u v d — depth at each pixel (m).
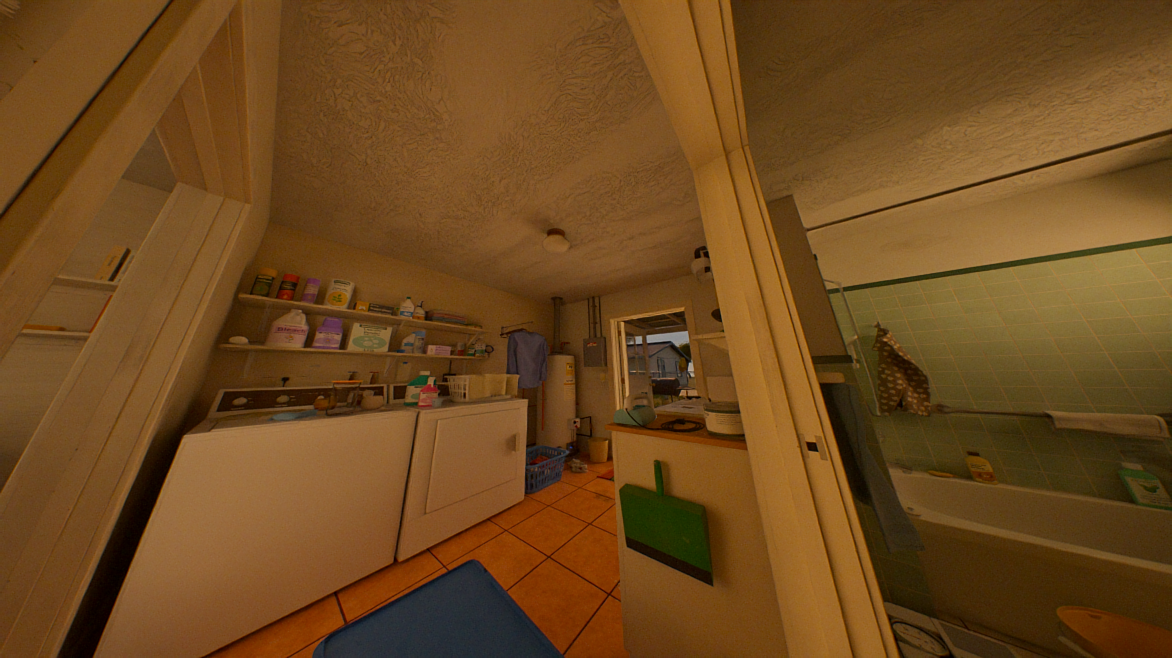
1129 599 0.734
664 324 4.844
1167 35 0.748
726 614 0.623
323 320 1.549
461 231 1.723
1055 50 0.780
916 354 1.526
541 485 1.901
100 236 1.164
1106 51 0.784
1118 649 0.666
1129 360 1.146
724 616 0.625
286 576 0.908
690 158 0.768
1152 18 0.711
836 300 1.800
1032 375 1.282
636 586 0.762
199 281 0.826
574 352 3.247
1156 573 0.715
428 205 1.457
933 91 0.891
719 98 0.597
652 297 2.721
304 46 0.752
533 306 3.284
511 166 1.191
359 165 1.176
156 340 0.748
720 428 0.724
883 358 1.570
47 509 0.596
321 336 1.495
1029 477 1.230
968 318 1.438
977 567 0.887
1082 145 1.112
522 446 1.776
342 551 1.026
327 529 1.006
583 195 1.389
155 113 0.332
